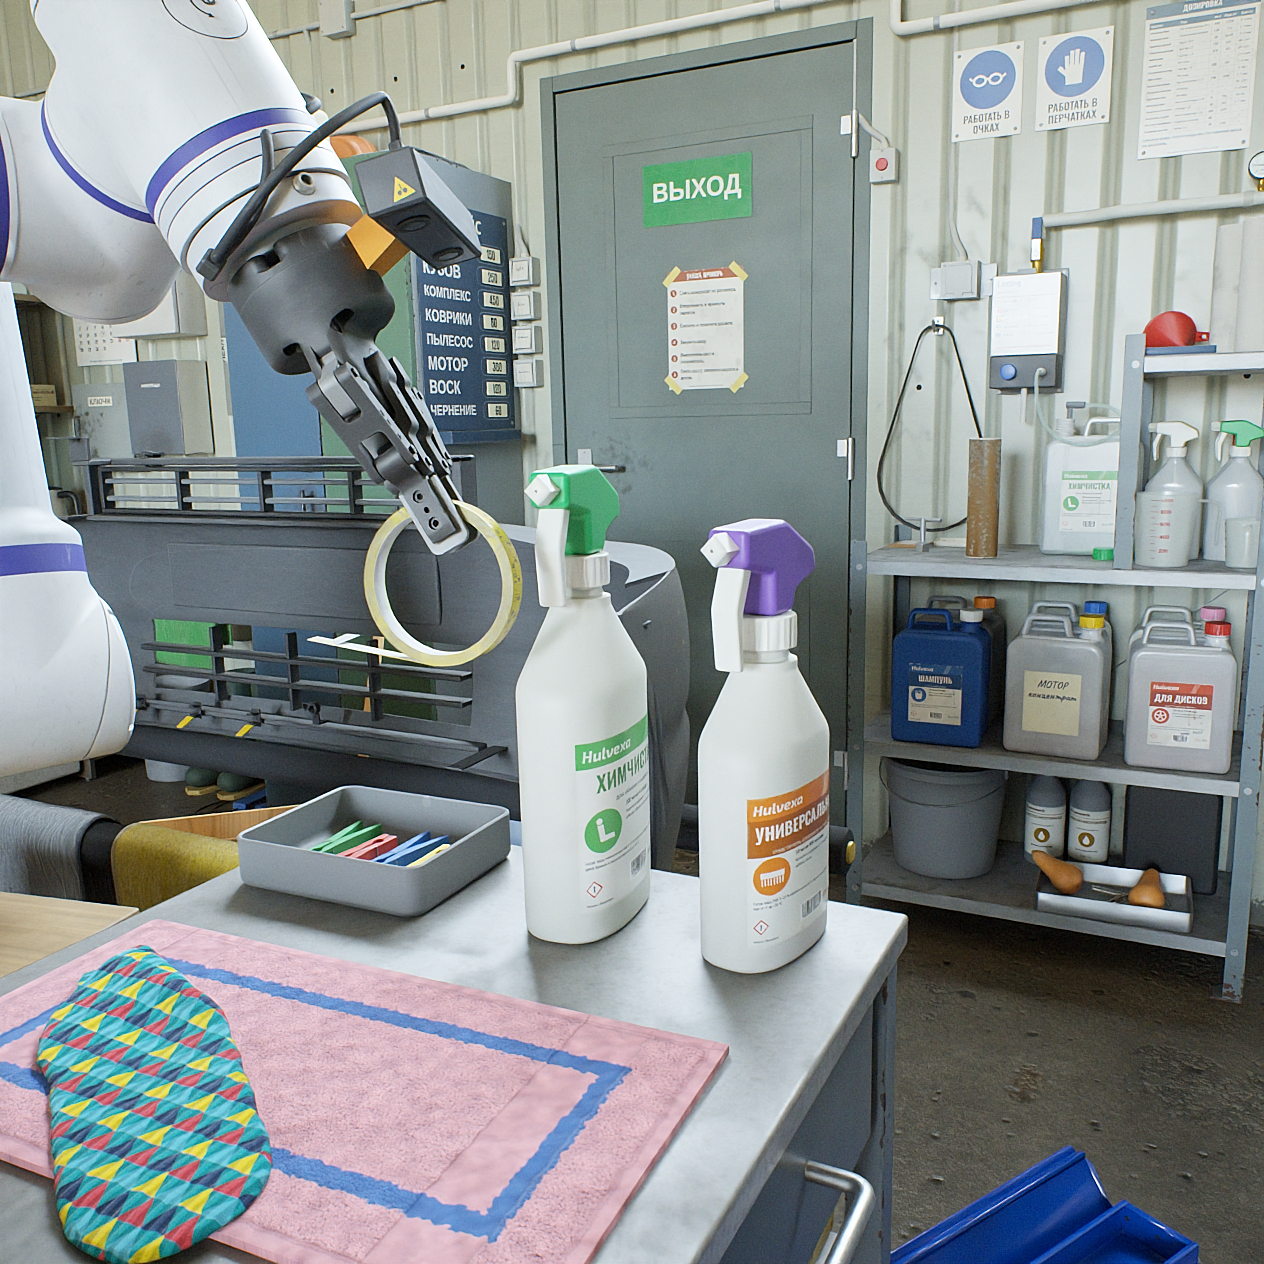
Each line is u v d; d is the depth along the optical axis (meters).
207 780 3.617
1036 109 2.442
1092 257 2.447
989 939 2.497
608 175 2.930
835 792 2.948
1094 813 2.525
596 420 3.076
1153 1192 1.678
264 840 0.774
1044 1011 2.192
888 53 2.564
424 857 0.760
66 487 4.114
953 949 2.453
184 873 1.223
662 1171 0.458
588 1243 0.412
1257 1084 1.939
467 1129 0.480
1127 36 2.346
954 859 2.510
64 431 4.065
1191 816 2.389
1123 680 2.571
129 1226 0.422
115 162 0.585
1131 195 2.392
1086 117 2.402
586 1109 0.492
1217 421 2.403
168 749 1.703
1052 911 2.338
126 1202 0.433
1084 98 2.397
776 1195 0.521
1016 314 2.437
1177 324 2.290
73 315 0.695
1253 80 2.256
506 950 0.653
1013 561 2.312
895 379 2.697
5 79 3.884
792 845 0.614
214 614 1.698
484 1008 0.579
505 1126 0.482
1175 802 2.398
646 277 2.935
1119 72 2.373
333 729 1.570
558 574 0.624
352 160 2.711
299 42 3.296
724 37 2.727
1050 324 2.410
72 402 4.022
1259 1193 1.671
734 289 2.831
